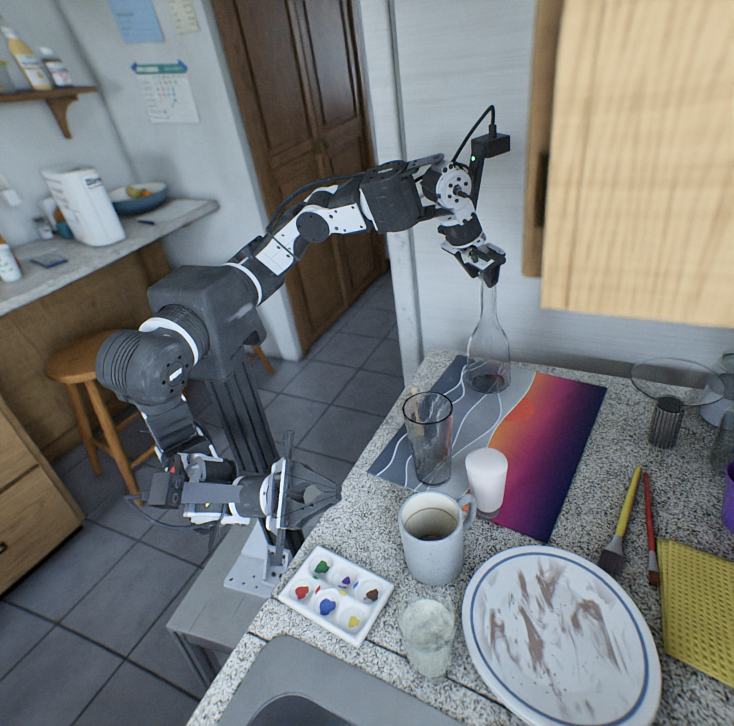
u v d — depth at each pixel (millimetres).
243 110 2180
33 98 1992
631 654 581
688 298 329
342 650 637
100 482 2253
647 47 272
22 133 2157
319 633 658
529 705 548
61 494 1844
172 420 815
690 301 329
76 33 2282
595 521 740
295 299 2710
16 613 1805
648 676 561
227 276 837
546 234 345
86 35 2264
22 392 2243
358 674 609
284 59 2394
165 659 1586
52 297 2288
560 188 325
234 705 603
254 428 1004
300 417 2438
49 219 2239
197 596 1213
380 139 1052
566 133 307
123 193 2518
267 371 2804
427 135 1005
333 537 773
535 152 345
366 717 574
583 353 1117
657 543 699
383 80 985
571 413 923
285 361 2864
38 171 2216
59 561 1941
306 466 708
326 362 2804
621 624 605
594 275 346
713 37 263
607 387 974
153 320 778
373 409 2417
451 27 888
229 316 846
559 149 313
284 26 2366
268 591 1187
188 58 2096
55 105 2205
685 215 304
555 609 631
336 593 686
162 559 1878
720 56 265
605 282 346
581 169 315
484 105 931
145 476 2246
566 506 766
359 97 3023
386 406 2423
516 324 1149
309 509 659
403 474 853
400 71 964
